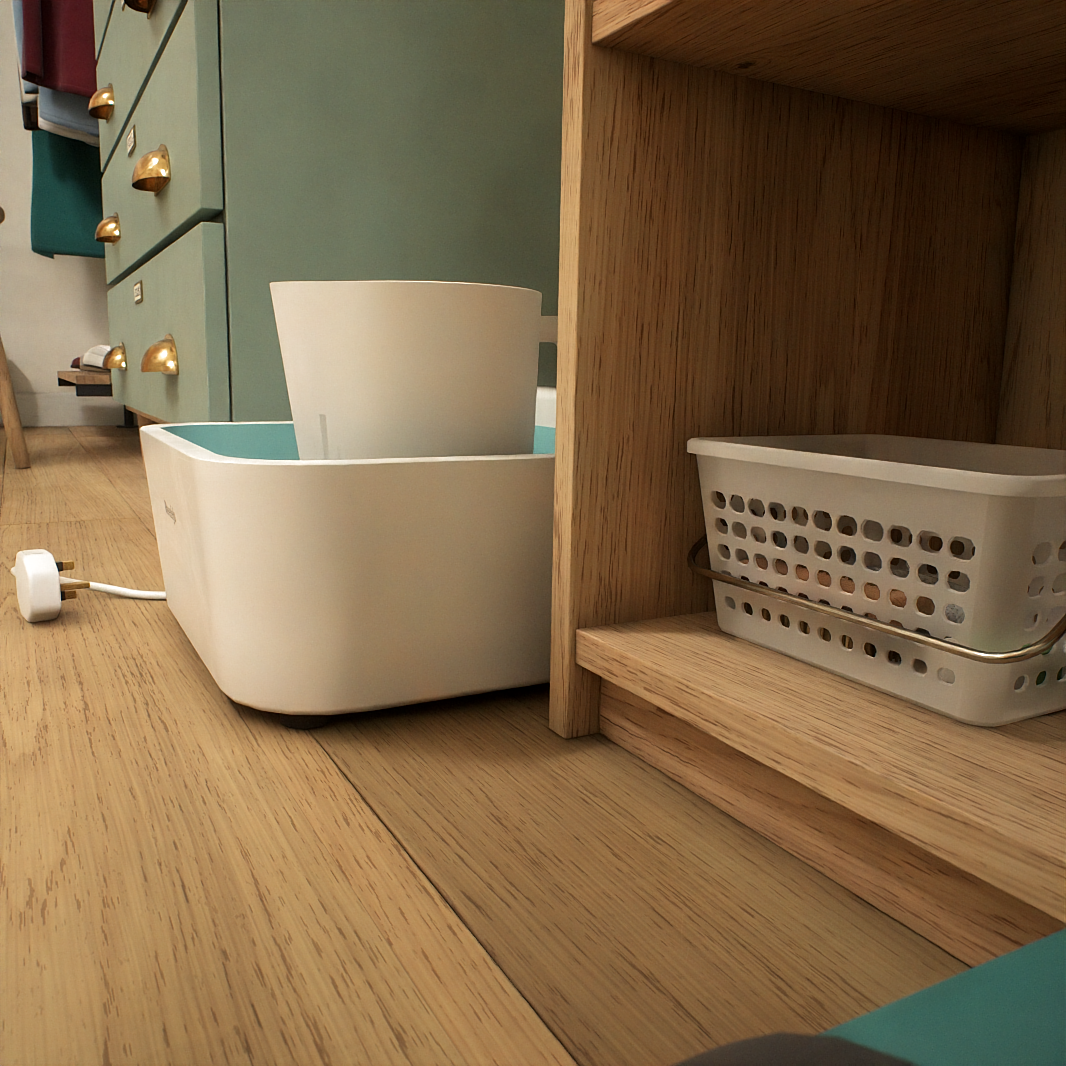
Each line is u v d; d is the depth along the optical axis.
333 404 0.510
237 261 0.762
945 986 0.131
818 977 0.294
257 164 0.757
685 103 0.455
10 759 0.444
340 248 0.799
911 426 0.565
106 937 0.308
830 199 0.507
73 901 0.328
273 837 0.376
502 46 0.838
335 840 0.375
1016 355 0.586
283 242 0.776
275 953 0.301
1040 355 0.572
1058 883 0.254
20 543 0.972
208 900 0.331
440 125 0.823
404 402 0.497
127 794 0.411
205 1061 0.253
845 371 0.532
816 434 0.529
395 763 0.449
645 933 0.316
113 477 1.545
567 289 0.450
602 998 0.283
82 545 0.968
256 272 0.770
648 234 0.457
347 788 0.421
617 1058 0.258
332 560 0.458
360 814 0.397
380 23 0.785
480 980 0.290
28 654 0.604
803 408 0.522
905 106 0.512
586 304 0.447
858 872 0.339
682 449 0.487
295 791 0.417
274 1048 0.259
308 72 0.764
